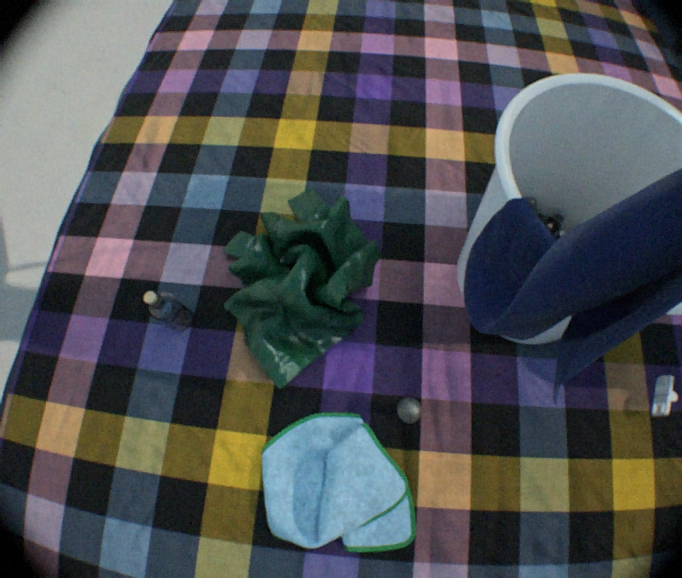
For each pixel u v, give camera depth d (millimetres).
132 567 427
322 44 765
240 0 835
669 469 462
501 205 358
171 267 579
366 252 512
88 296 562
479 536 443
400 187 629
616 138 421
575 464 471
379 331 540
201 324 545
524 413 497
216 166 648
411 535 443
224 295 561
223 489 465
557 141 451
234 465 476
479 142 664
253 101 704
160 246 592
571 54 763
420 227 601
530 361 522
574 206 536
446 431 490
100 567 425
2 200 483
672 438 477
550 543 436
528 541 439
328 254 537
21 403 501
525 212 302
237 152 659
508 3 830
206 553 437
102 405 502
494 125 680
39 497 454
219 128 680
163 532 445
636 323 196
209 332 541
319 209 584
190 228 604
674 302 168
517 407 500
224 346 533
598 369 516
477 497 460
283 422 496
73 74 577
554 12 823
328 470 452
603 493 456
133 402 505
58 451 478
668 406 466
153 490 463
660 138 384
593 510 449
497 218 324
